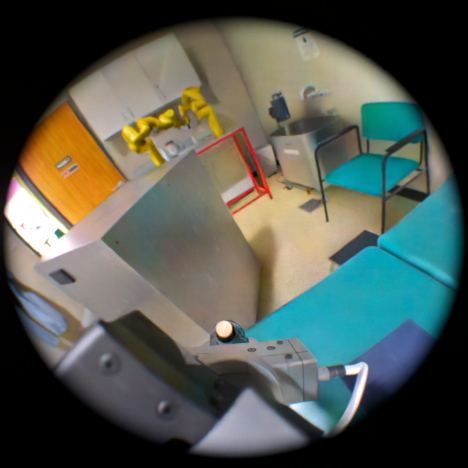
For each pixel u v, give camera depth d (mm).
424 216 563
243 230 2169
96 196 2364
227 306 986
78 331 1524
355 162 1370
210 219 1042
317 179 1724
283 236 1807
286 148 1821
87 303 832
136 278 591
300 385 138
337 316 474
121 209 647
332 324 464
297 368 140
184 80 2032
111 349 53
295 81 1765
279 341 178
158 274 641
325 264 1384
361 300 475
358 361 363
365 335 411
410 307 405
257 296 1387
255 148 2862
